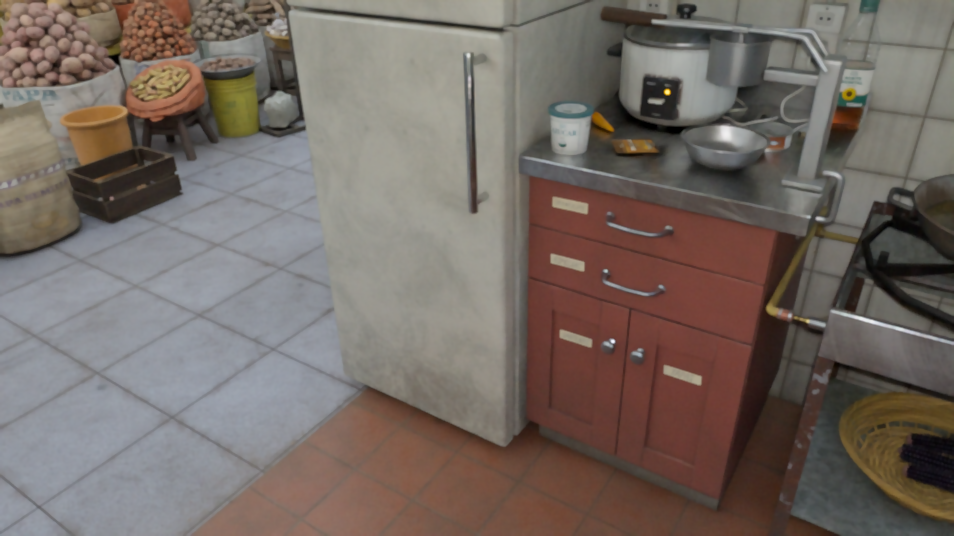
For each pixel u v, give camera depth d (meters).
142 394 2.190
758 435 1.967
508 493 1.808
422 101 1.523
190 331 2.485
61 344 2.436
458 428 2.022
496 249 1.590
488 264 1.624
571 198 1.505
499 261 1.601
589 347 1.671
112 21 4.345
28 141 2.947
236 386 2.213
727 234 1.340
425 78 1.491
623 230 1.414
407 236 1.738
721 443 1.565
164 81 3.856
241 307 2.614
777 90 1.708
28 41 3.560
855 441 1.630
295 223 3.225
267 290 2.715
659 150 1.488
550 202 1.541
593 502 1.776
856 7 1.556
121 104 3.868
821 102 1.239
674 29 1.513
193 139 4.282
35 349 2.414
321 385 2.206
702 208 1.303
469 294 1.703
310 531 1.720
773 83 1.707
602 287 1.562
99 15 4.229
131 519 1.766
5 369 2.320
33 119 2.994
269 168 3.831
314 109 1.727
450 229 1.644
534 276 1.661
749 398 1.610
